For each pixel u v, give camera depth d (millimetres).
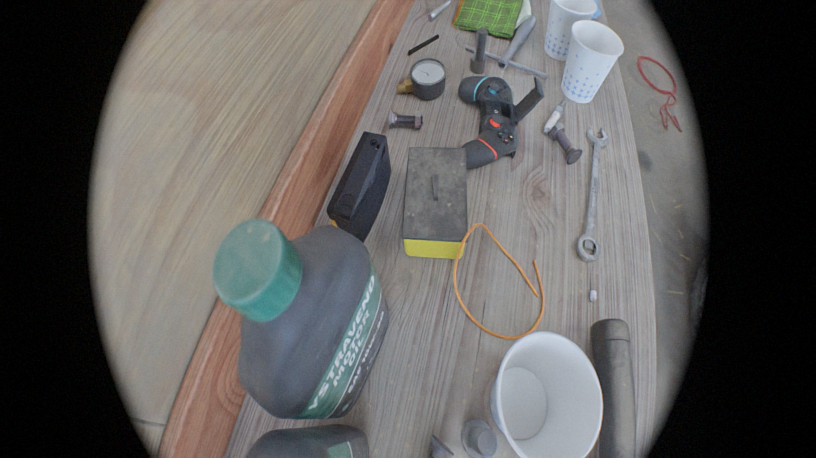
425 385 300
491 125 392
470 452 252
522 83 492
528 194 391
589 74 412
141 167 176
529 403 276
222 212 261
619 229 355
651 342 289
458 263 357
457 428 279
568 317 315
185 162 212
